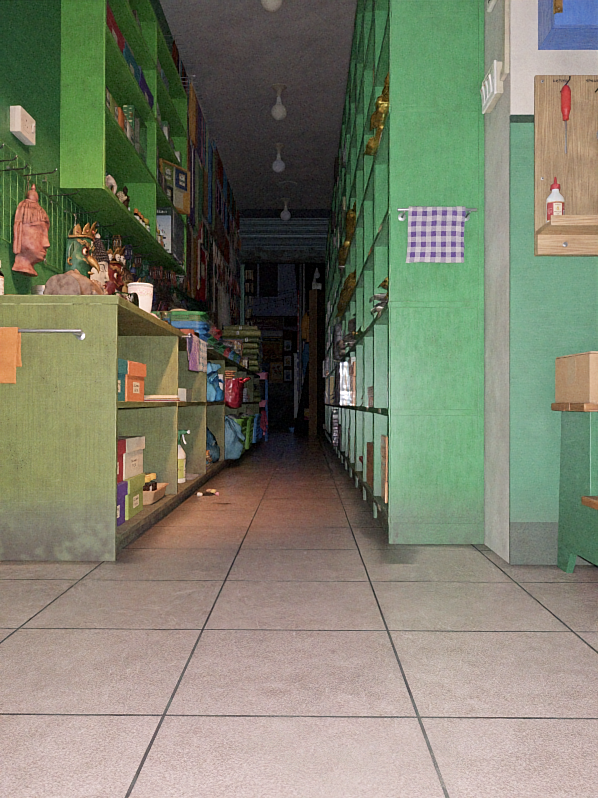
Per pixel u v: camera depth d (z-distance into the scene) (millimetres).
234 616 1316
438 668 1062
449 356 2003
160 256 3955
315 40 4992
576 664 1080
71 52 2698
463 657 1108
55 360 1774
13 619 1293
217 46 5081
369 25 2909
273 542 2011
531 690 982
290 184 8281
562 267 1753
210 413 4129
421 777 753
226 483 3465
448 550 1911
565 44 1730
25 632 1221
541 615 1329
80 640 1181
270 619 1298
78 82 2697
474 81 2010
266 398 7256
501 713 909
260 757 794
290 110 6190
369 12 2909
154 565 1724
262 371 7294
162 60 4033
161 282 4240
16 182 2295
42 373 1773
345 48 5103
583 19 1642
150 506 2309
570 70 1758
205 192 5382
